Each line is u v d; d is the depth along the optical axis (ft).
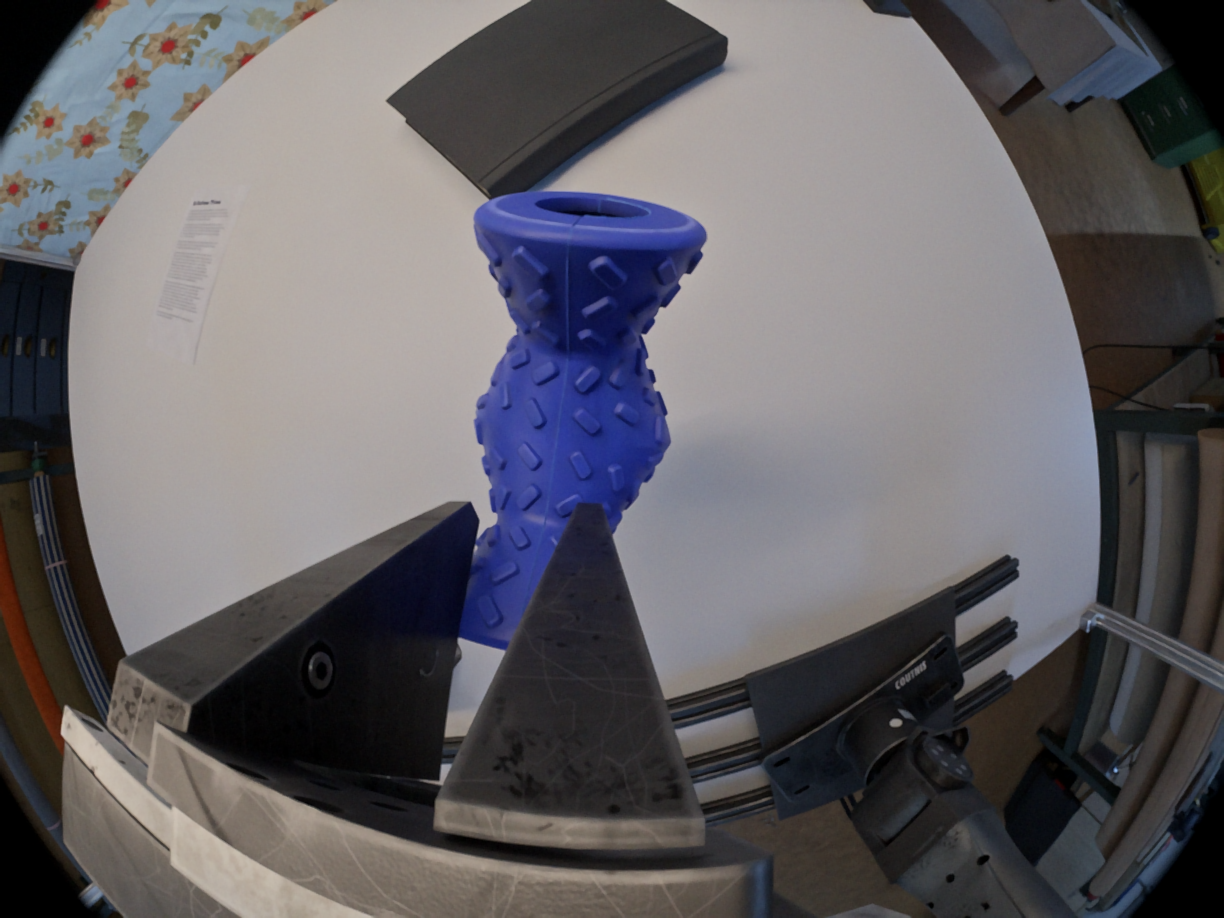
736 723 1.090
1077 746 2.582
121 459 1.180
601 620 0.181
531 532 0.403
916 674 0.930
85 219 0.969
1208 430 0.985
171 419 1.135
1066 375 0.943
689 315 1.015
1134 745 3.178
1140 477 2.276
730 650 1.073
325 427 1.090
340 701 0.174
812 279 0.989
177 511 1.163
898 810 0.566
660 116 0.972
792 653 1.065
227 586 1.165
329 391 1.081
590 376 0.386
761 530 1.045
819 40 0.905
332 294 1.060
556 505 0.408
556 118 0.860
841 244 0.975
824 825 3.668
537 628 0.173
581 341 0.359
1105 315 2.973
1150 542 2.081
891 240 0.963
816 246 0.980
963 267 0.951
